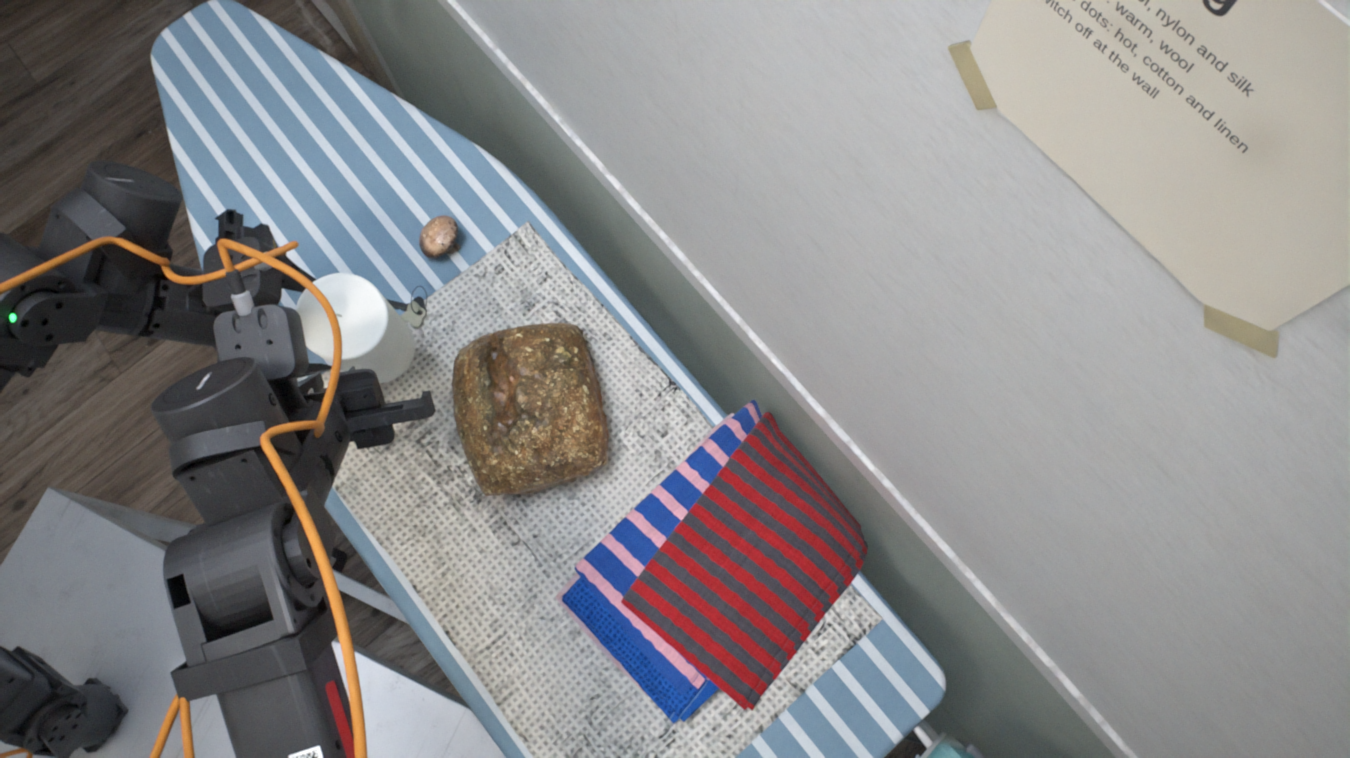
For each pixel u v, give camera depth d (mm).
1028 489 554
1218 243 293
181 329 646
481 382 826
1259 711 487
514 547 868
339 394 614
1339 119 228
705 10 489
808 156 502
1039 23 295
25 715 743
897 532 875
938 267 463
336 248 962
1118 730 714
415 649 1680
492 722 824
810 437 909
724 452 867
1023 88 322
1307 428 315
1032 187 358
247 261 574
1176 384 364
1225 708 521
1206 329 328
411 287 948
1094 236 346
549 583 858
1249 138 256
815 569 837
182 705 437
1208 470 384
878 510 879
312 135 1002
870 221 491
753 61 482
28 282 525
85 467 1790
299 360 563
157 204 584
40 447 1804
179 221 1942
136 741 874
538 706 826
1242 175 266
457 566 863
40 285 534
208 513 494
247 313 552
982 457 580
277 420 512
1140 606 530
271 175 989
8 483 1784
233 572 450
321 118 1008
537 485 847
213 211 978
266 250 621
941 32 342
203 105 1017
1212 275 305
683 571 835
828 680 829
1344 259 254
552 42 754
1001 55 321
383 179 985
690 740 816
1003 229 394
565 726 821
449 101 1384
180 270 646
